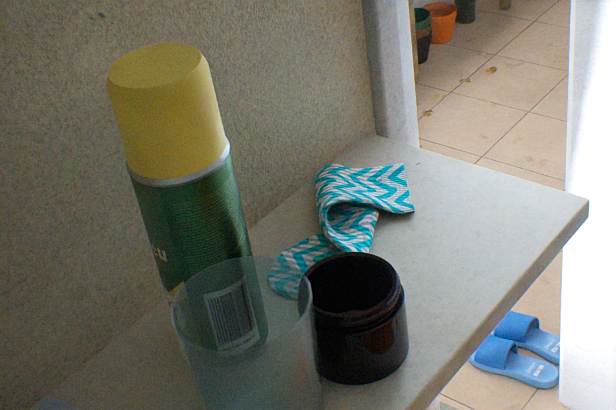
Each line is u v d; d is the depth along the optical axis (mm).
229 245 559
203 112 510
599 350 2164
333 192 707
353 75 797
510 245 672
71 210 601
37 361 616
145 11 600
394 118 840
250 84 699
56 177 584
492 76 3705
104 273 639
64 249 606
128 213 640
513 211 703
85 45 571
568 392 2311
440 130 3443
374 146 800
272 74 715
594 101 1808
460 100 3593
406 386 579
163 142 507
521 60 3775
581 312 2135
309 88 755
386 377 587
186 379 610
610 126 1815
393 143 800
